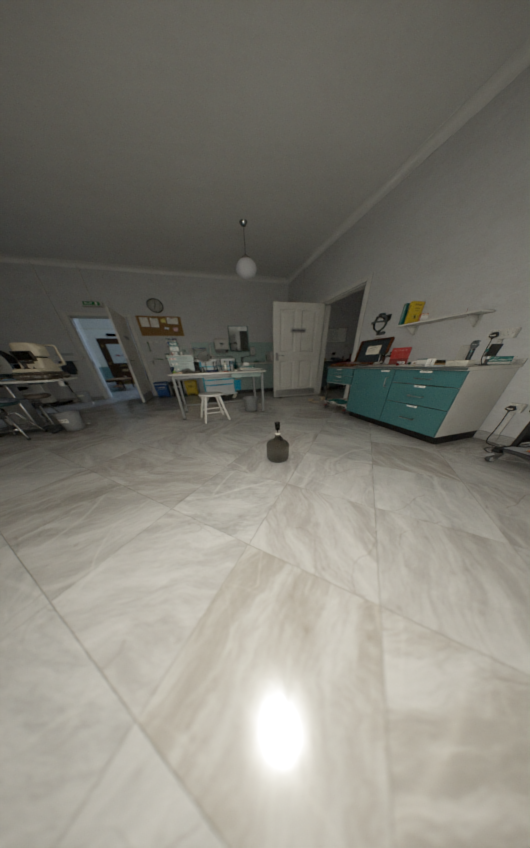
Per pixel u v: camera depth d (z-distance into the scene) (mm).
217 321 4083
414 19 973
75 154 1538
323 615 531
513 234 1262
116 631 513
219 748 352
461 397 1322
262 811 302
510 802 303
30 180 1738
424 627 501
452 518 835
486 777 321
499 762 333
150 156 1571
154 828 293
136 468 1326
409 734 360
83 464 1405
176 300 3719
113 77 1136
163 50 1044
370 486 1061
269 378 4473
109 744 359
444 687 410
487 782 317
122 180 1766
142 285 3478
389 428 1899
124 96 1217
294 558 687
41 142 1449
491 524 799
